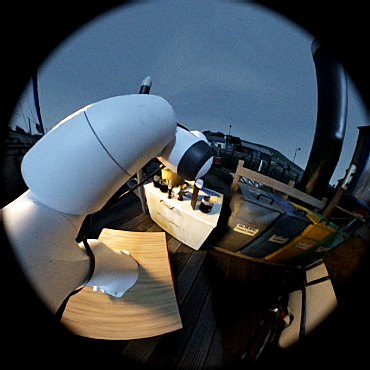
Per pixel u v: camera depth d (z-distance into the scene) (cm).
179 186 71.1
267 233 31.9
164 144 9.5
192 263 44.9
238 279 26.6
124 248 19.3
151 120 5.3
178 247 59.4
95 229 37.1
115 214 69.5
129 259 14.4
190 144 12.4
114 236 21.7
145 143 6.2
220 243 56.9
